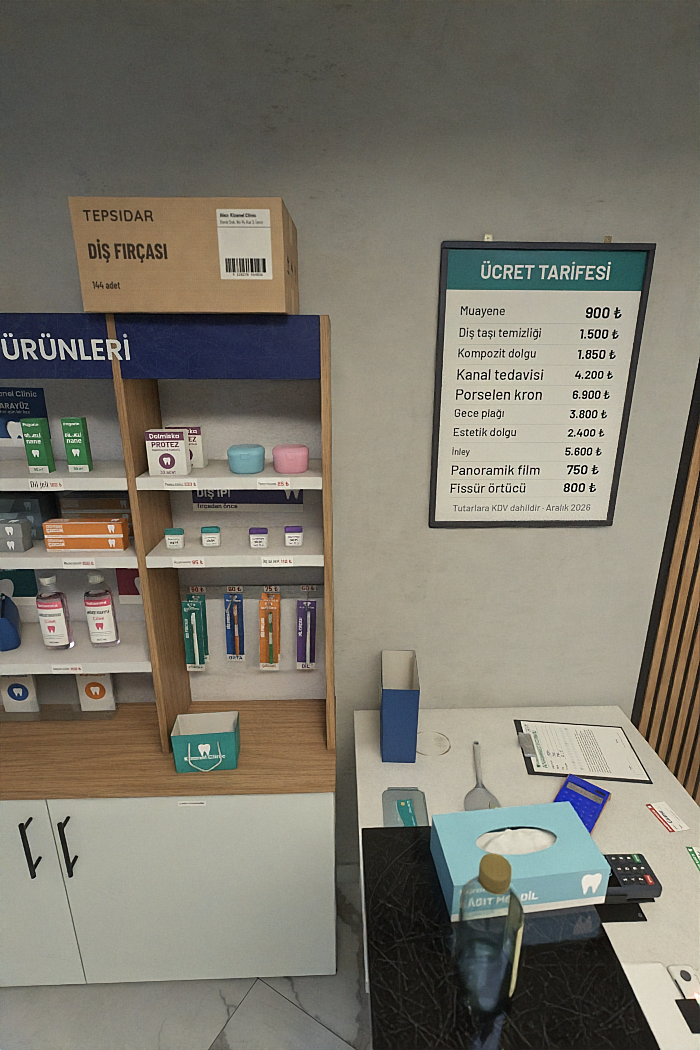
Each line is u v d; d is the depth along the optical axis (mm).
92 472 1257
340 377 1405
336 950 1607
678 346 1411
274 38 1179
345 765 1789
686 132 1262
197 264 1031
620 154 1271
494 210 1298
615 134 1258
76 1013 1548
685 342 1409
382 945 692
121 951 1503
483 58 1203
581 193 1293
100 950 1499
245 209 1003
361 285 1338
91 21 1158
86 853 1390
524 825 793
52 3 1146
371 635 1642
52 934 1473
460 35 1189
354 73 1203
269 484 1218
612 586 1621
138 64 1184
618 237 1326
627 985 649
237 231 1014
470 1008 626
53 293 1319
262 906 1469
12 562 1253
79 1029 1512
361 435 1453
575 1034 602
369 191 1276
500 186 1282
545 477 1498
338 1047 1474
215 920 1479
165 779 1346
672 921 1071
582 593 1624
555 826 791
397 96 1220
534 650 1679
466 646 1666
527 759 1496
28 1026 1518
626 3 1182
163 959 1518
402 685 1634
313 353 1134
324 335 1123
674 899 1115
